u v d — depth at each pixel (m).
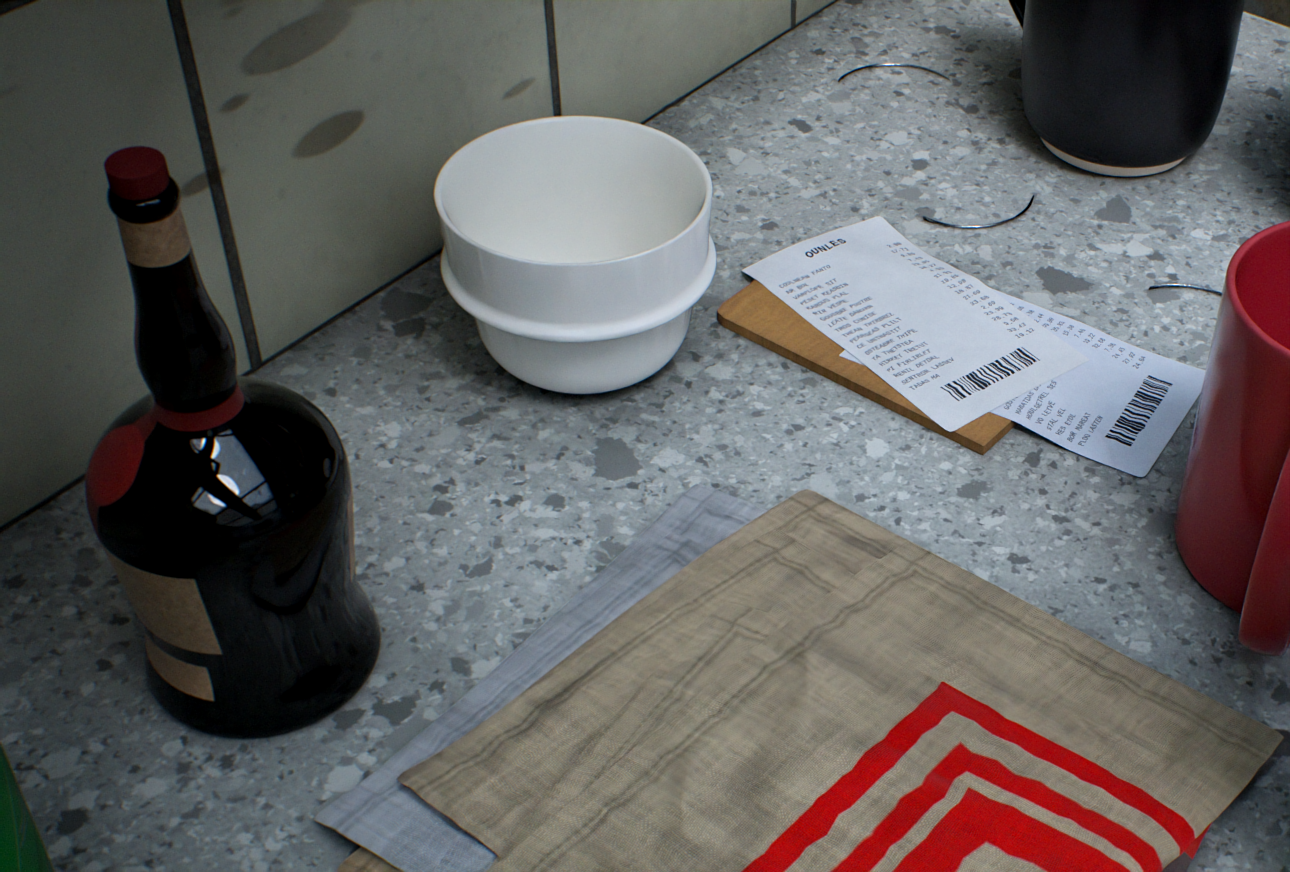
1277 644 0.516
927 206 0.717
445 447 0.593
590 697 0.507
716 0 0.750
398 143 0.626
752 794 0.480
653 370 0.611
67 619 0.527
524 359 0.594
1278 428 0.517
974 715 0.507
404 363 0.622
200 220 0.566
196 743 0.499
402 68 0.613
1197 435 0.557
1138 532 0.590
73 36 0.501
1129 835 0.474
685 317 0.610
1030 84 0.731
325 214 0.610
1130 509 0.598
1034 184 0.734
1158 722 0.518
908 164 0.737
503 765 0.490
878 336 0.646
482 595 0.547
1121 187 0.738
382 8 0.594
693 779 0.482
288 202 0.594
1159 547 0.586
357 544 0.558
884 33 0.813
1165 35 0.689
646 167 0.623
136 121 0.530
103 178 0.528
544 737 0.497
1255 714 0.537
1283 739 0.531
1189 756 0.509
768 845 0.468
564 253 0.642
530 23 0.659
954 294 0.667
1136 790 0.490
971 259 0.693
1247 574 0.554
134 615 0.531
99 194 0.530
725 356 0.639
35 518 0.556
